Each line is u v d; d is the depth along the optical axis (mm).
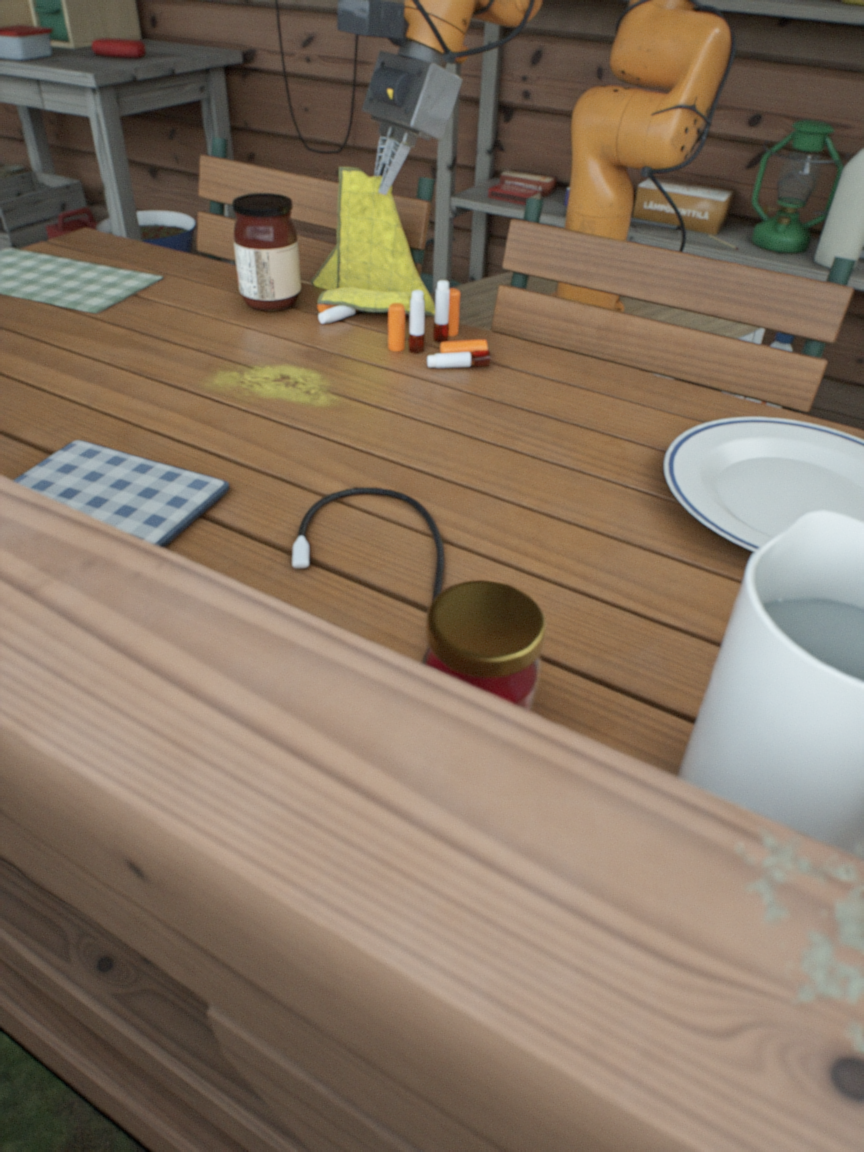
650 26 1052
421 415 842
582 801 287
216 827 274
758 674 357
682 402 885
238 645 340
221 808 279
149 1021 622
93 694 317
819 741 344
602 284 957
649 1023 229
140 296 1072
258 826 274
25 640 338
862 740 334
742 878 265
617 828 279
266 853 267
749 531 674
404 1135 335
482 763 298
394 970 240
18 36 2029
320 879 260
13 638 339
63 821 333
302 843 270
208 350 946
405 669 333
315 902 254
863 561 407
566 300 986
